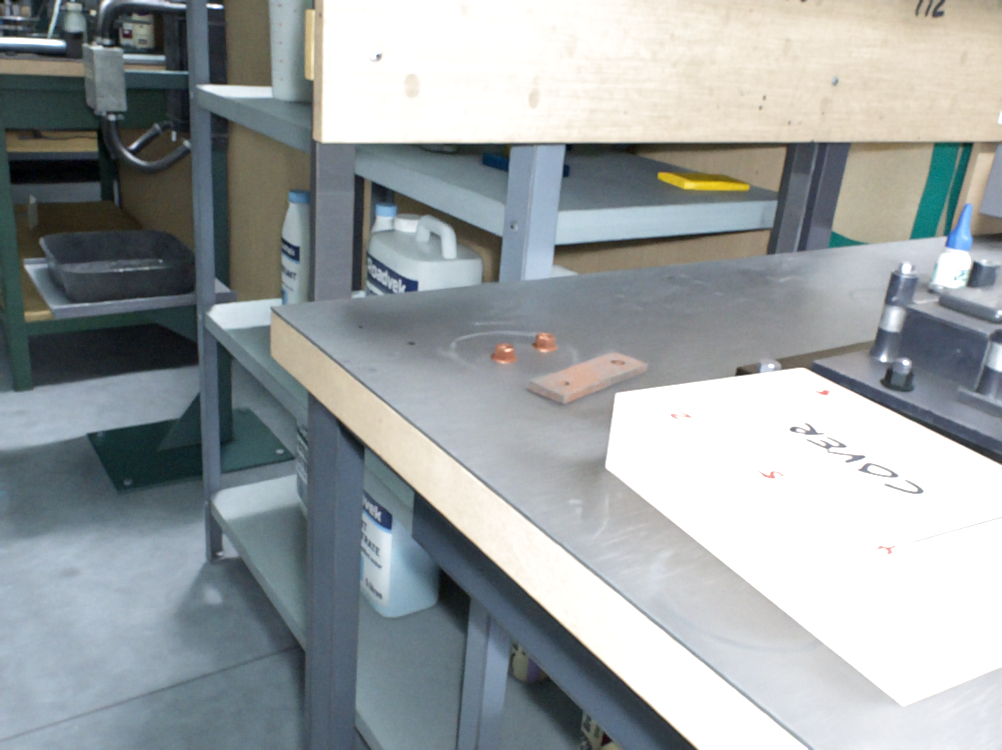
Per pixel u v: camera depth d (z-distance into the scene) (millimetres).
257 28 2368
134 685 1554
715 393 476
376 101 645
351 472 751
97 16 1926
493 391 560
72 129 5464
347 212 682
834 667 342
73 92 2446
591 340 665
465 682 1037
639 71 767
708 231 962
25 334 2535
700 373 621
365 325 652
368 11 619
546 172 812
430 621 1545
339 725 844
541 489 450
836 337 724
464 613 1574
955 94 1032
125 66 2412
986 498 390
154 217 3489
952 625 321
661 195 965
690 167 1197
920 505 379
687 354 655
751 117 862
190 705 1522
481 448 486
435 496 500
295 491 1906
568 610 410
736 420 445
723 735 338
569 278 817
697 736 350
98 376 2725
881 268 961
